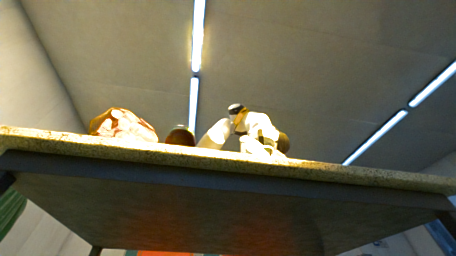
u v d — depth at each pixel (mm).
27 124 2193
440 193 517
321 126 3185
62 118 2720
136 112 3007
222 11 1981
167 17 2027
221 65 2416
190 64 2411
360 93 2698
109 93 2749
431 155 3729
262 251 825
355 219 531
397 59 2332
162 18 2035
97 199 455
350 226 574
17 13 1926
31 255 2489
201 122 3150
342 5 1930
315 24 2060
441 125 3136
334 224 563
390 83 2576
